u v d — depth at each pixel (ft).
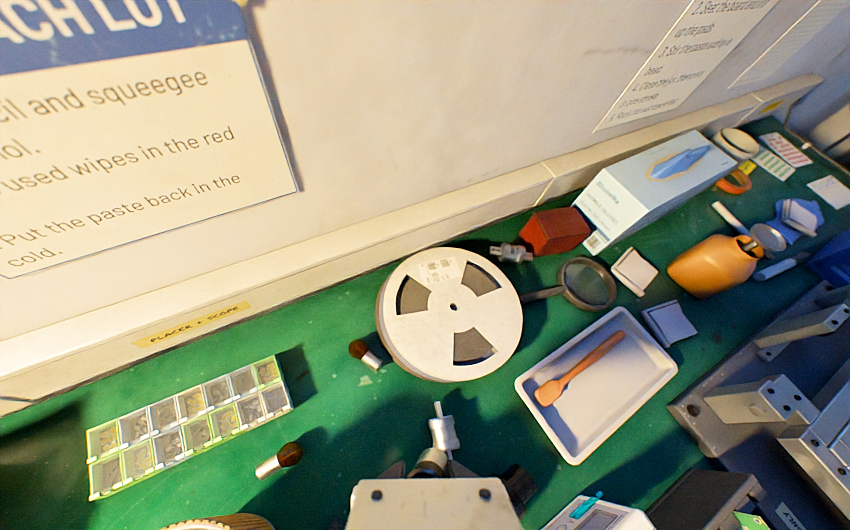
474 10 0.684
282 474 1.019
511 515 0.462
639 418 1.270
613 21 0.914
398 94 0.767
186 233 0.805
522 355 1.325
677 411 1.263
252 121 0.645
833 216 2.088
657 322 1.456
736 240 1.491
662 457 1.211
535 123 1.152
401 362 1.201
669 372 1.319
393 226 1.136
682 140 1.600
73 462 0.960
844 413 1.133
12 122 0.474
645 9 0.937
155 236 0.768
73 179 0.576
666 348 1.439
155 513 0.932
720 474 1.078
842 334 1.555
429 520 0.456
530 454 1.150
